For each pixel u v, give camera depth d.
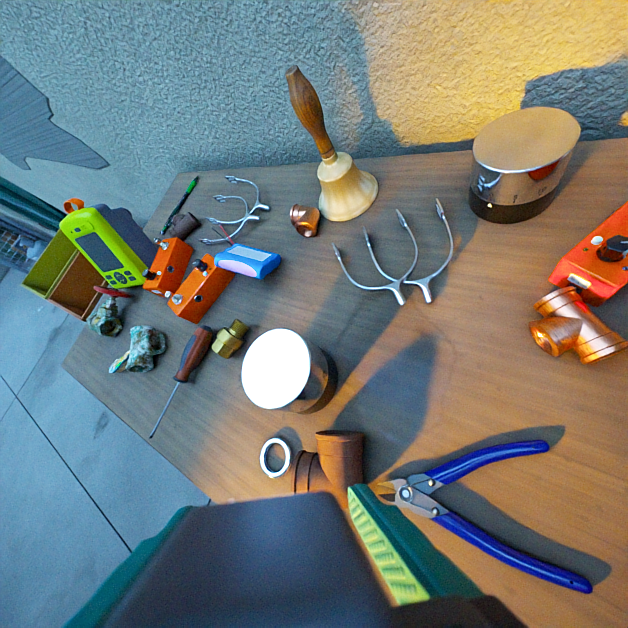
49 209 1.995
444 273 0.276
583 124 0.277
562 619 0.164
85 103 0.552
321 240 0.362
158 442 0.344
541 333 0.219
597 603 0.161
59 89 0.541
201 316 0.396
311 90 0.255
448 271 0.275
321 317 0.316
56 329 2.300
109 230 0.424
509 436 0.206
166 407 0.342
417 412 0.238
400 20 0.256
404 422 0.239
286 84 0.356
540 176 0.216
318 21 0.280
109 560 1.233
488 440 0.210
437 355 0.249
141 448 1.410
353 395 0.266
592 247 0.201
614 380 0.194
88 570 1.258
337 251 0.329
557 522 0.180
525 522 0.186
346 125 0.378
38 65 0.499
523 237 0.258
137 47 0.387
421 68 0.285
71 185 1.067
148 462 1.356
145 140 0.594
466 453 0.213
